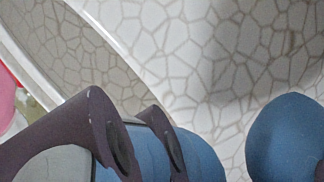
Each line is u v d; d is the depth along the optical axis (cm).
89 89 14.4
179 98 21.5
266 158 20.1
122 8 20.9
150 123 17.4
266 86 22.2
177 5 20.9
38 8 30.5
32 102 80.0
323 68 23.0
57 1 31.1
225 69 21.6
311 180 19.2
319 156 19.3
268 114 20.4
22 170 13.8
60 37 30.8
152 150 16.4
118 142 14.7
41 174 13.4
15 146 14.5
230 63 21.6
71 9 31.4
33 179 13.4
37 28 30.3
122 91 31.1
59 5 31.1
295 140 19.7
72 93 30.1
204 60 21.4
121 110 30.6
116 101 30.8
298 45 22.1
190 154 18.5
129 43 21.0
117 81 31.2
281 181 19.8
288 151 19.7
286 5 21.5
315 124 19.8
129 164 14.7
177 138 18.6
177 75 21.3
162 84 21.3
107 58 31.5
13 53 29.2
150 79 21.3
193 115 21.8
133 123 16.5
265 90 22.3
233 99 22.0
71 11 31.4
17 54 29.0
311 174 19.3
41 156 13.7
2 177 14.3
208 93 21.7
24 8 30.0
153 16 20.9
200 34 21.1
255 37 21.5
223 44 21.3
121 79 31.3
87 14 21.0
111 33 21.0
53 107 29.9
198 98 21.7
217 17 21.1
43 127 14.4
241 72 21.8
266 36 21.6
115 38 21.0
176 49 21.1
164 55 21.1
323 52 22.7
